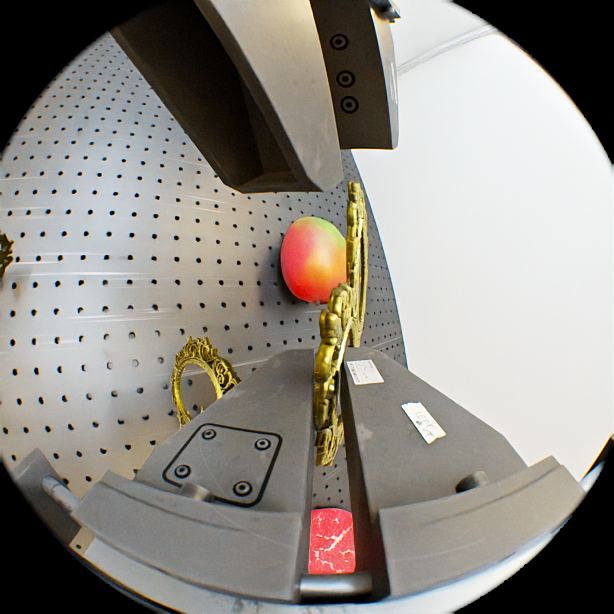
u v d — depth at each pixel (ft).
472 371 1.352
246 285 0.926
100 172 0.563
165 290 0.704
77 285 0.498
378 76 0.194
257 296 0.951
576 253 0.774
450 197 1.401
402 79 1.446
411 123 1.505
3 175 0.258
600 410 0.576
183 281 0.753
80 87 0.427
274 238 1.077
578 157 0.598
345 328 0.273
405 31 0.951
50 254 0.435
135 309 0.623
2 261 0.264
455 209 1.387
